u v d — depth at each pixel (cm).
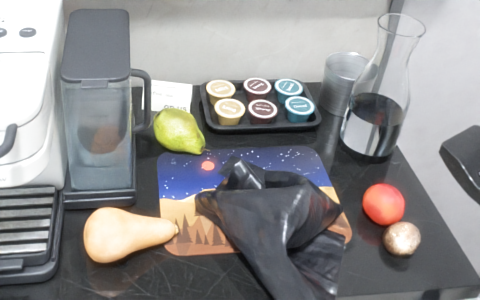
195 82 103.0
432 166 124.3
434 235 74.8
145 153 85.3
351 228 75.0
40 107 56.5
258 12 96.3
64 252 69.2
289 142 89.4
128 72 65.9
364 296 66.6
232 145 88.0
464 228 138.8
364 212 77.6
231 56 100.8
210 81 99.0
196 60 100.3
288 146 88.3
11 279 63.9
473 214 136.1
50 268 64.8
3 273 63.8
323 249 71.4
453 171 52.3
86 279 66.1
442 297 69.0
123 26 75.2
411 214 77.7
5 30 65.7
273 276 62.9
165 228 69.4
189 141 82.9
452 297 69.2
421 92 111.4
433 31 103.2
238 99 98.0
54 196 71.0
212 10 94.9
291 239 65.1
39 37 65.5
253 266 65.6
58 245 67.7
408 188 82.0
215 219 73.9
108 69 66.2
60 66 72.6
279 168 83.9
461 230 139.2
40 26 67.7
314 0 96.3
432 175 126.0
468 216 136.3
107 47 70.4
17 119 53.9
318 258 70.2
